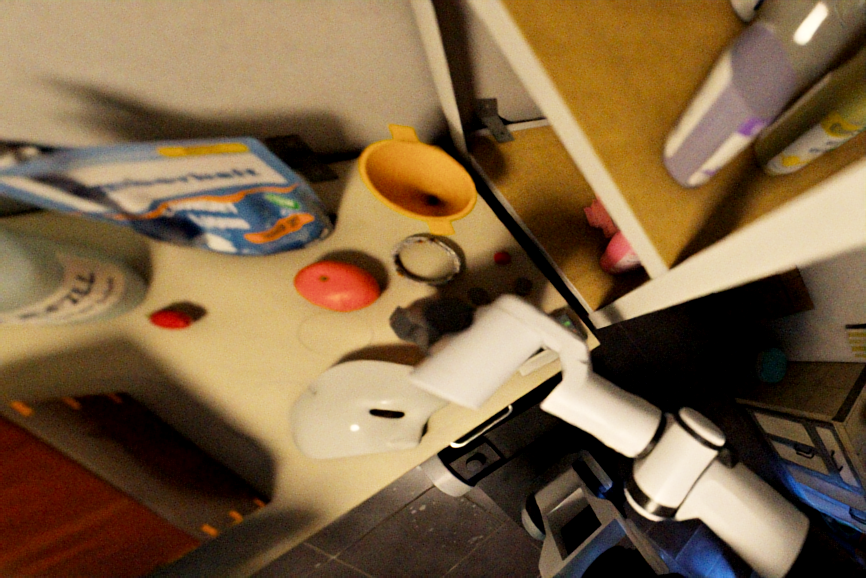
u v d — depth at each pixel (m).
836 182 0.140
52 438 0.244
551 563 0.533
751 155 0.383
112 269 0.289
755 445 2.057
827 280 1.381
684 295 0.303
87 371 0.295
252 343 0.356
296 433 0.364
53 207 0.242
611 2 0.267
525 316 0.302
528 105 0.511
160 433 0.309
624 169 0.271
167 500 0.279
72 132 0.258
